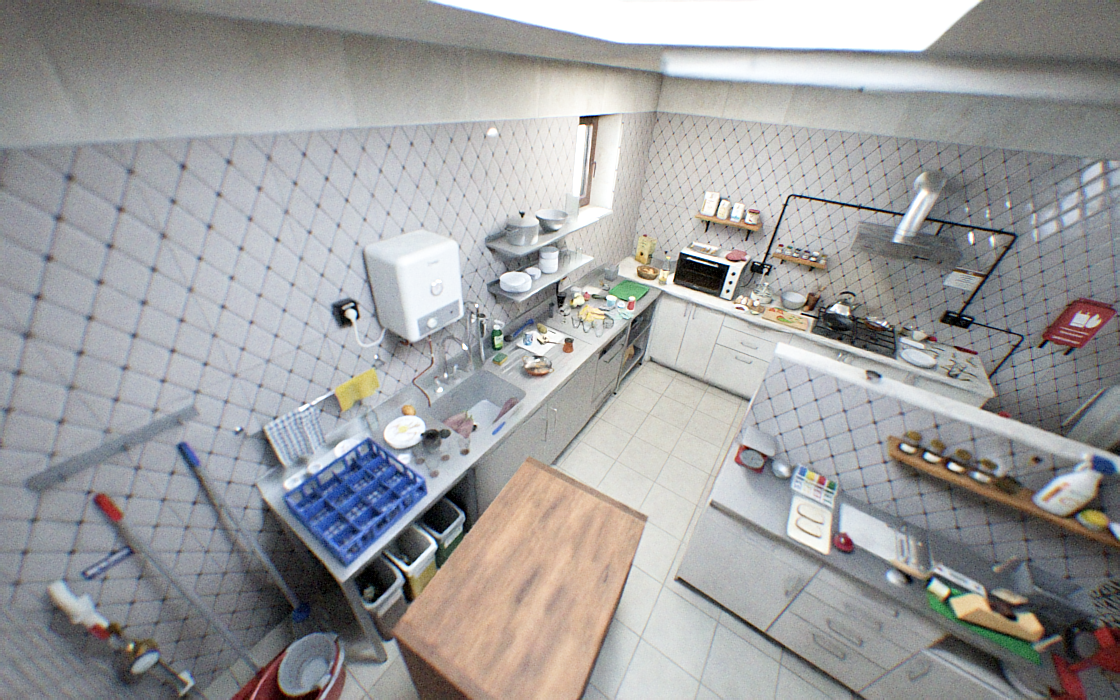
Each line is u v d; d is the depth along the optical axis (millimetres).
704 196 3743
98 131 1013
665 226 4082
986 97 1543
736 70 995
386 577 2058
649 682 1985
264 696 1721
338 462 1899
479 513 2228
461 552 1611
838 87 2908
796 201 3347
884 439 1749
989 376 3112
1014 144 2556
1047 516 1425
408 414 2163
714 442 3354
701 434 3422
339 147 1492
